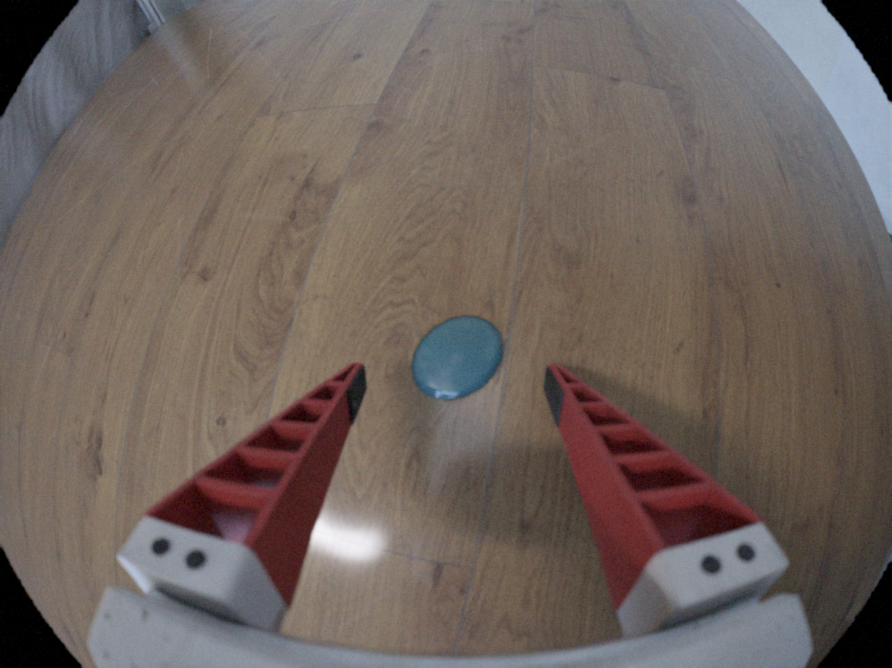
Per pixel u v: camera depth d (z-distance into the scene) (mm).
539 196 189
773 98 217
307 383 167
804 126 204
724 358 151
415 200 195
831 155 192
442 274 178
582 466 94
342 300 179
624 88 218
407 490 147
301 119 232
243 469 82
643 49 239
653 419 147
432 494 146
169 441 162
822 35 316
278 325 178
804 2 254
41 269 236
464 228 186
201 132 249
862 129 671
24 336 210
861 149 770
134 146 268
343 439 112
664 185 186
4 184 258
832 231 167
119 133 292
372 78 241
